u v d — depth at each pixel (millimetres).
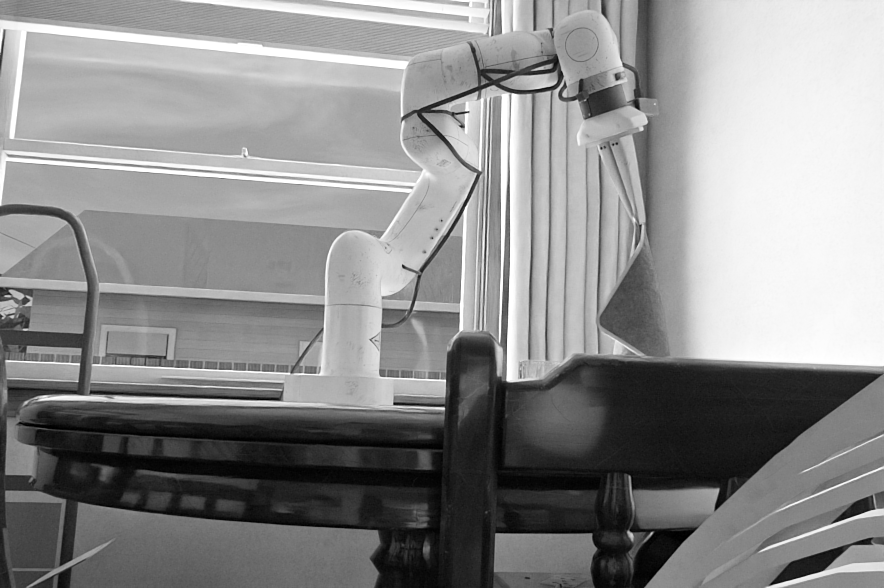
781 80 1647
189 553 1994
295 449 790
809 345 1500
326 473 810
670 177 2151
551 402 665
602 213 2148
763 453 665
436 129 1135
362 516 800
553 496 823
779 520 122
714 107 1928
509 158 2236
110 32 2103
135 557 1974
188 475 846
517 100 2154
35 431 971
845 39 1449
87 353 1790
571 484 831
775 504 132
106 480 900
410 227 1276
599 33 1089
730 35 1872
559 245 2105
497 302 2180
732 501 161
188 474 846
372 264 1164
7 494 1950
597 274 2104
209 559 1999
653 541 1626
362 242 1166
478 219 2253
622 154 1127
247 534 2020
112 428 868
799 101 1580
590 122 1141
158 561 1981
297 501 808
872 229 1347
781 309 1598
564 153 2154
